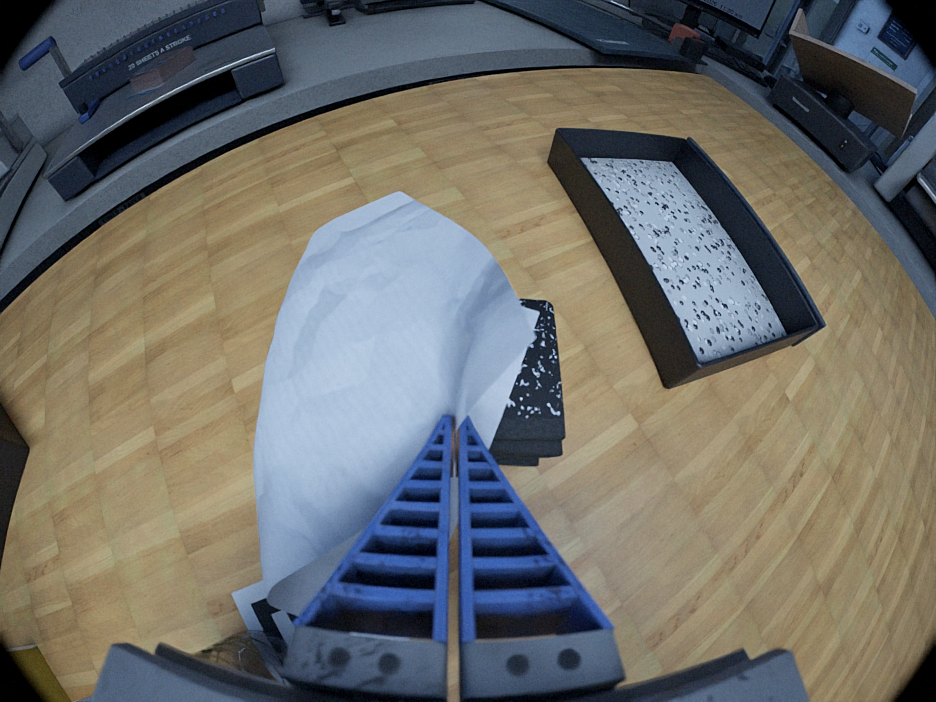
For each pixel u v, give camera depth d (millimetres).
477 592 70
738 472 205
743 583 171
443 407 160
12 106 269
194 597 150
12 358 195
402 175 302
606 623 61
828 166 508
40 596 115
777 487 200
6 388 181
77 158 260
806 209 367
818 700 116
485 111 363
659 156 333
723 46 803
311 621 60
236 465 190
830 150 498
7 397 177
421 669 52
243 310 235
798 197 378
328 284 199
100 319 223
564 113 377
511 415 174
